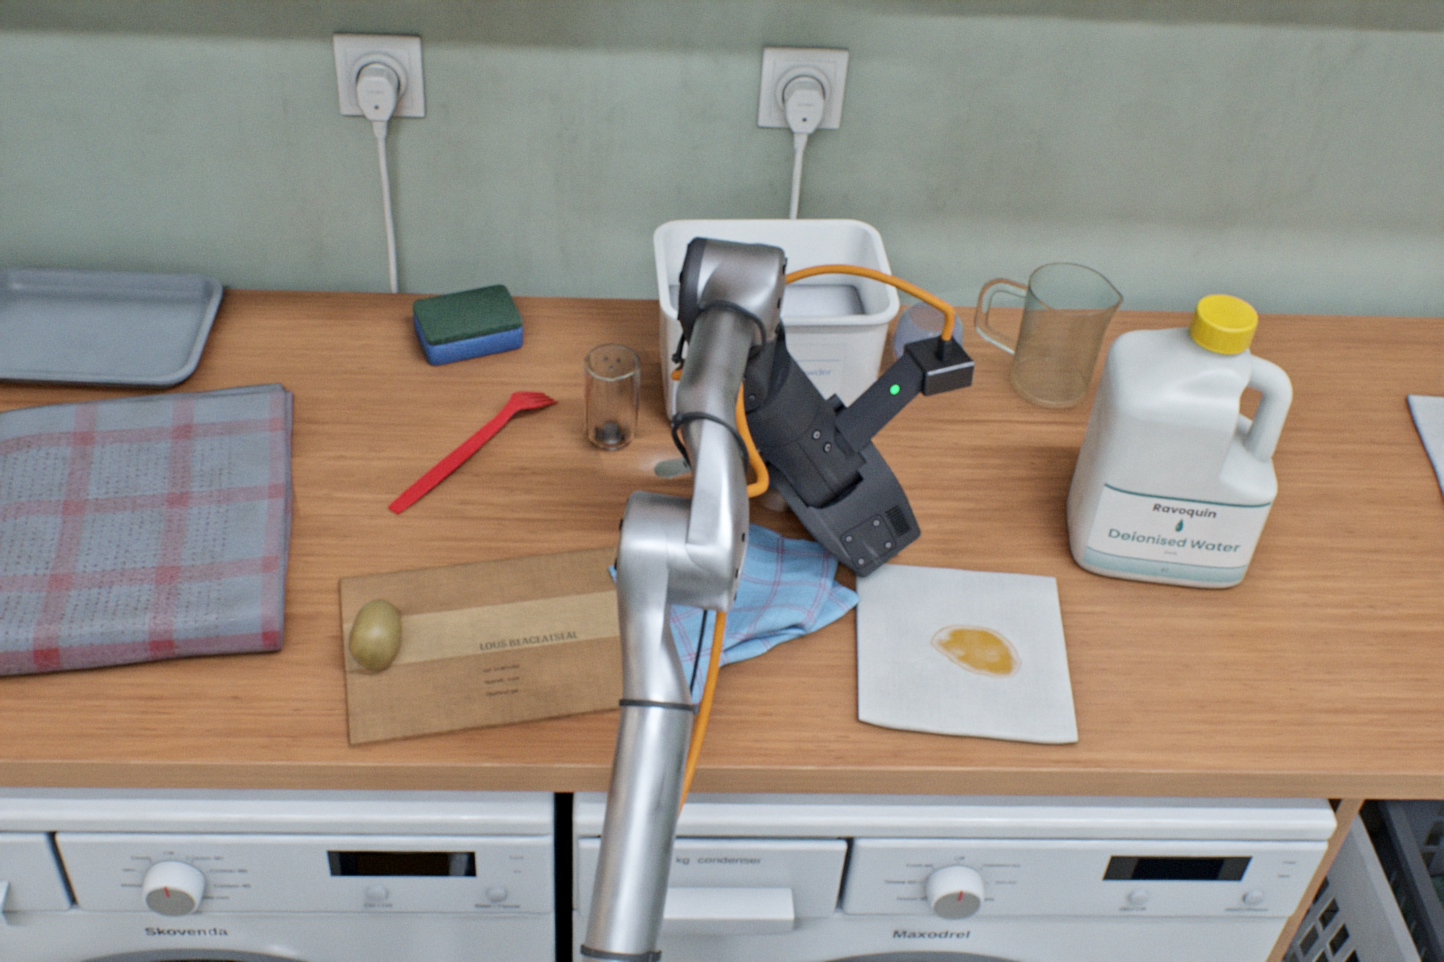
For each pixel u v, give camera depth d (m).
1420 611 1.347
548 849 1.235
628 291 1.648
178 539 1.316
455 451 1.420
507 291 1.561
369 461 1.421
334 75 1.482
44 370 1.488
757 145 1.541
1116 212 1.601
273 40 1.457
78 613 1.244
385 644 1.215
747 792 1.214
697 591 0.973
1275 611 1.339
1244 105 1.526
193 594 1.270
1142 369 1.258
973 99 1.514
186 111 1.502
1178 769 1.213
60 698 1.212
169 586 1.277
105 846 1.217
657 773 0.955
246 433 1.411
